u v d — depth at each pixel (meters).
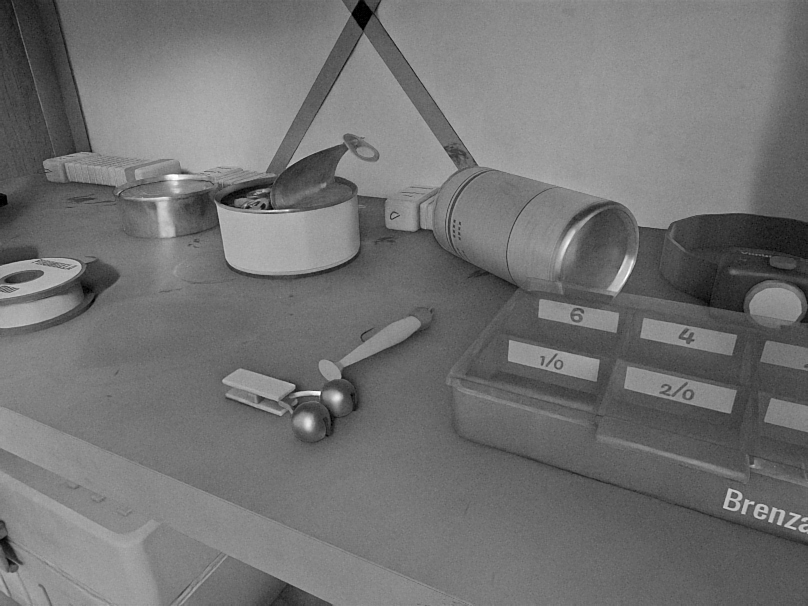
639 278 0.373
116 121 0.716
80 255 0.439
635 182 0.467
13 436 0.265
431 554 0.179
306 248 0.379
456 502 0.198
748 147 0.422
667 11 0.412
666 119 0.439
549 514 0.192
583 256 0.325
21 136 0.740
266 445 0.229
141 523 0.409
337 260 0.396
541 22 0.452
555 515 0.192
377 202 0.559
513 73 0.477
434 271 0.393
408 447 0.225
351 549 0.181
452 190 0.377
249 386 0.249
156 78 0.658
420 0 0.488
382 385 0.266
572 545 0.181
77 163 0.652
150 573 0.414
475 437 0.223
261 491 0.205
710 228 0.417
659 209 0.467
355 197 0.405
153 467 0.218
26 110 0.740
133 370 0.283
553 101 0.472
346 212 0.392
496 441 0.219
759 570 0.171
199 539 0.222
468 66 0.492
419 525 0.189
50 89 0.722
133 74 0.672
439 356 0.289
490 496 0.201
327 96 0.566
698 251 0.416
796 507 0.172
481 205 0.351
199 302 0.355
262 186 0.450
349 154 0.581
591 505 0.196
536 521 0.190
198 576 0.462
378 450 0.224
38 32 0.697
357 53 0.533
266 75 0.588
